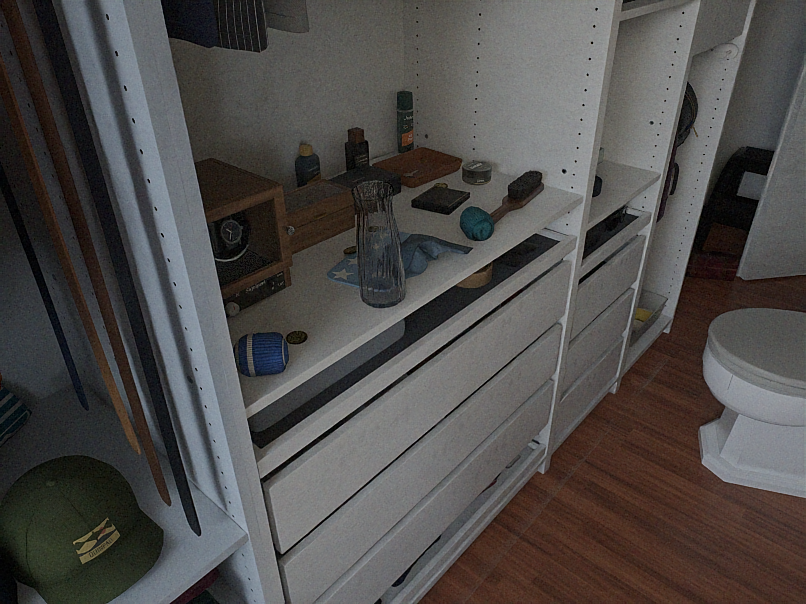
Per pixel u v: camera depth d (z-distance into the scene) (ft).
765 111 10.386
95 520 2.835
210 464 3.011
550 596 5.256
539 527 5.841
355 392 3.362
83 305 2.674
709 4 5.411
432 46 5.103
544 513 5.976
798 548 5.614
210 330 2.436
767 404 5.508
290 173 4.847
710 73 6.781
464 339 4.136
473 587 5.335
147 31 1.858
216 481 3.060
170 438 2.628
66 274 2.648
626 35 5.626
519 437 5.513
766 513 5.941
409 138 5.478
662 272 8.136
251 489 2.960
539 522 5.889
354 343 3.195
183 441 3.149
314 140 4.915
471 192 4.819
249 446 2.843
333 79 4.845
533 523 5.880
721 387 5.815
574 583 5.354
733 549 5.614
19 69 2.530
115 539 2.904
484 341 4.321
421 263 3.746
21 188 3.201
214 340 2.469
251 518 3.036
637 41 5.584
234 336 3.228
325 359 3.062
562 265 4.971
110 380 2.914
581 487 6.237
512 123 4.900
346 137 5.167
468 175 4.916
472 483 5.058
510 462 6.008
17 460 3.499
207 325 2.416
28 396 3.878
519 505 6.059
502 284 4.304
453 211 4.511
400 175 4.758
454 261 3.881
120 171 2.281
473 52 4.868
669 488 6.211
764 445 6.038
